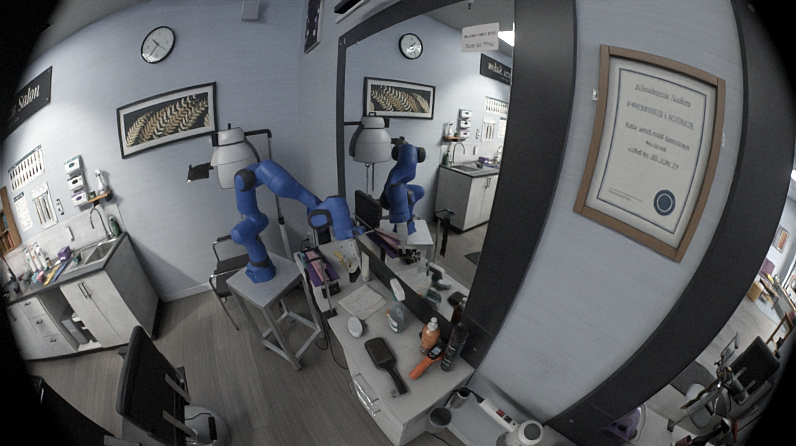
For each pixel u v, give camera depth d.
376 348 0.755
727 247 0.109
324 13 1.073
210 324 1.482
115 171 0.876
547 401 0.482
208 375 1.052
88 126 0.512
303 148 1.923
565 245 0.418
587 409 0.343
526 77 0.368
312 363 1.412
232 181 1.257
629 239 0.299
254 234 1.044
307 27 1.282
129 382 0.244
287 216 2.219
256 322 1.650
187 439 0.478
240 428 0.794
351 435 0.957
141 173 1.088
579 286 0.400
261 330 1.587
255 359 1.324
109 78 0.522
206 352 1.222
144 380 0.329
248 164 1.321
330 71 1.142
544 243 0.460
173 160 1.283
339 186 1.283
